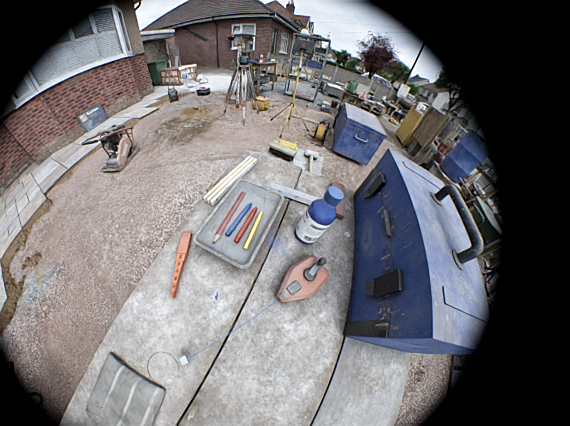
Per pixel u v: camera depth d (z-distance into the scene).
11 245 1.071
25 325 0.718
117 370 0.200
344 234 0.372
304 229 0.319
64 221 1.330
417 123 2.032
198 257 0.338
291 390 0.207
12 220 1.281
